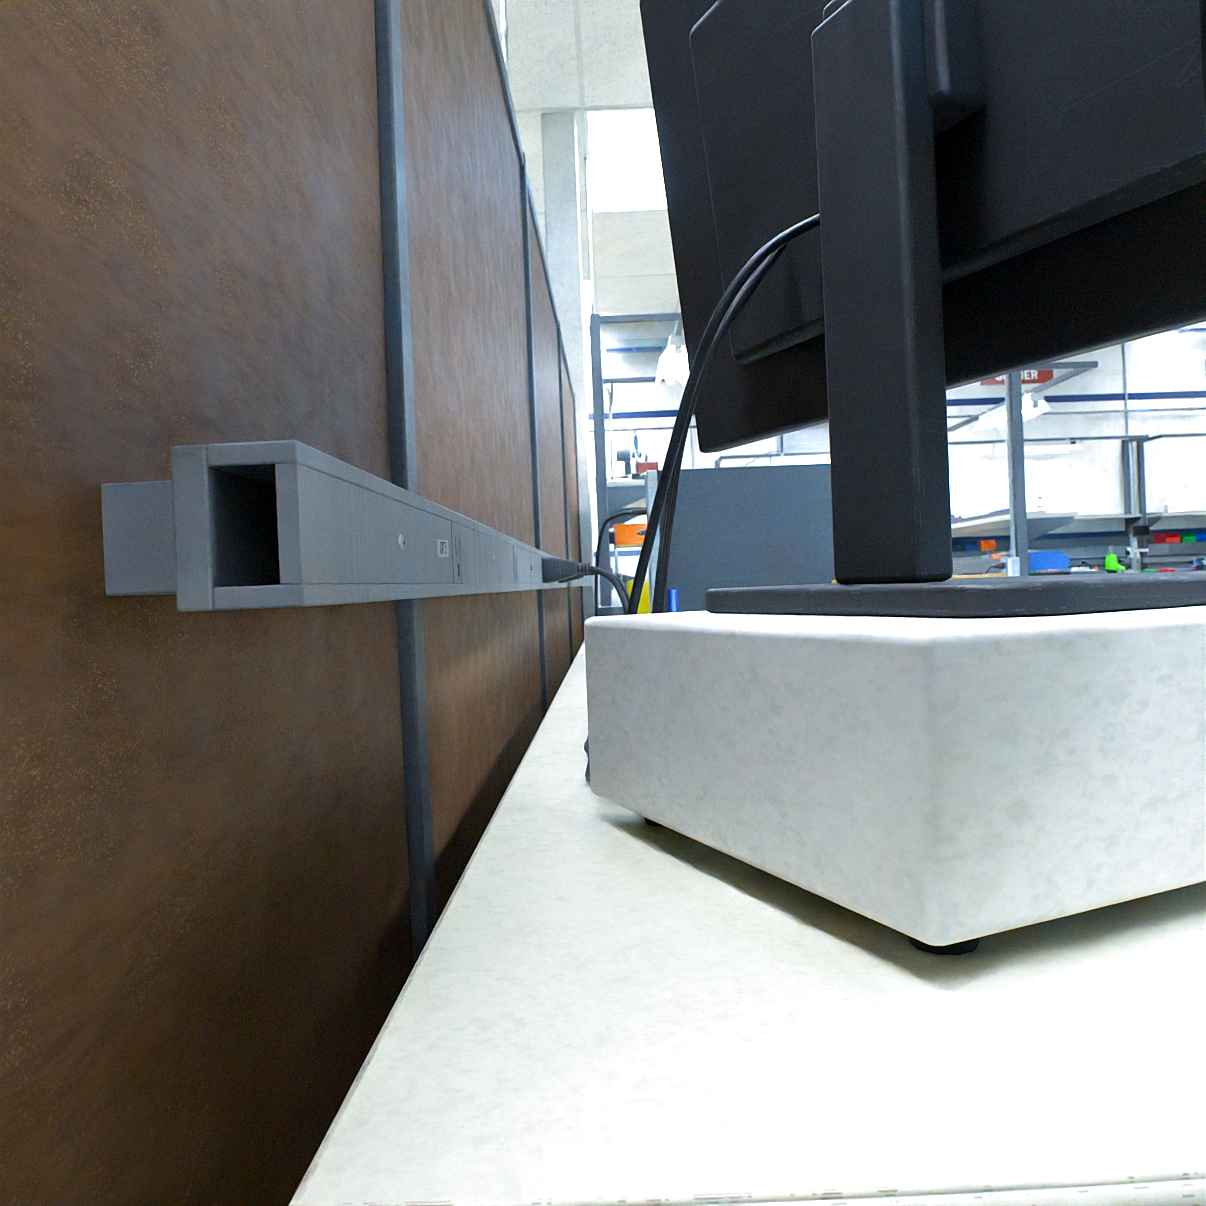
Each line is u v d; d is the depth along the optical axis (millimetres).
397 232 665
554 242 4342
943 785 286
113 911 278
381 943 584
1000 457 7973
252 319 410
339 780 512
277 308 442
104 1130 266
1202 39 108
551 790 598
